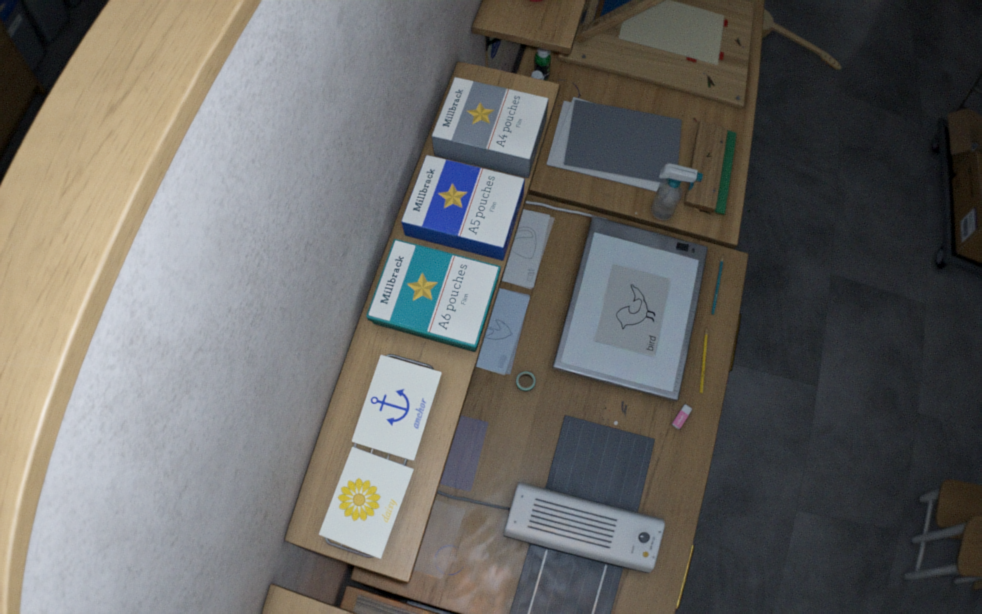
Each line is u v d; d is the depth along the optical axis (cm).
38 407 43.0
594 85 203.5
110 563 56.8
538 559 155.5
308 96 76.9
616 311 176.5
